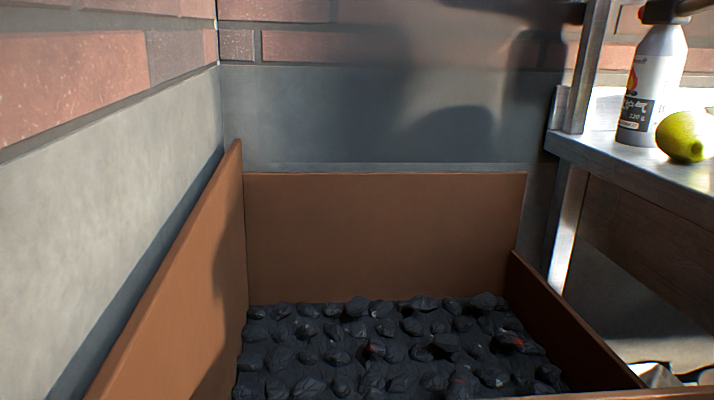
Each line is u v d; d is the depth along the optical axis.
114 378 0.246
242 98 0.769
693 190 0.524
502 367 0.725
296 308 0.847
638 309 1.020
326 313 0.833
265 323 0.813
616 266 0.973
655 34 0.676
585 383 0.657
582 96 0.768
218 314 0.552
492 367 0.725
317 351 0.747
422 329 0.786
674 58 0.665
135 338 0.277
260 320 0.821
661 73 0.674
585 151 0.720
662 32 0.669
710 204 0.501
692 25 0.811
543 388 0.614
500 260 0.898
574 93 0.776
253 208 0.804
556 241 0.845
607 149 0.694
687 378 1.111
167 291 0.342
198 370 0.443
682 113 0.623
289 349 0.730
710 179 0.562
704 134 0.591
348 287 0.881
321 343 0.766
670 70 0.670
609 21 0.792
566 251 0.855
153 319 0.309
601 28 0.733
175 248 0.387
